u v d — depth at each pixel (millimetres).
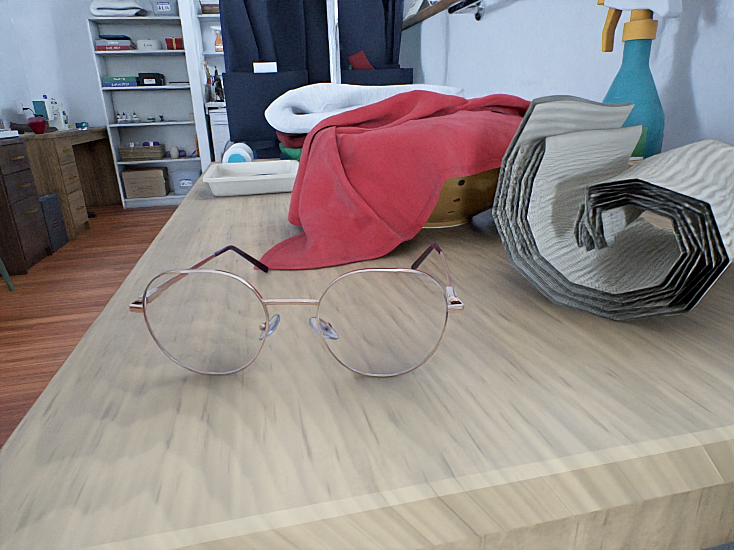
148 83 4383
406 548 151
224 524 137
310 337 244
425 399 190
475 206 412
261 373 213
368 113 408
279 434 173
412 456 160
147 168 4788
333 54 1101
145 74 4357
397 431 172
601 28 694
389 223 382
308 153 425
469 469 153
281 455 162
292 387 201
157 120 4745
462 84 1165
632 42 536
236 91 1296
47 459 164
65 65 4451
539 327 246
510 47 937
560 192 294
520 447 162
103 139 4659
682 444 164
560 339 233
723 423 171
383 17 1346
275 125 801
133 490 150
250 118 1323
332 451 163
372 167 384
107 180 4780
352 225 381
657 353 218
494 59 1002
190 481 152
